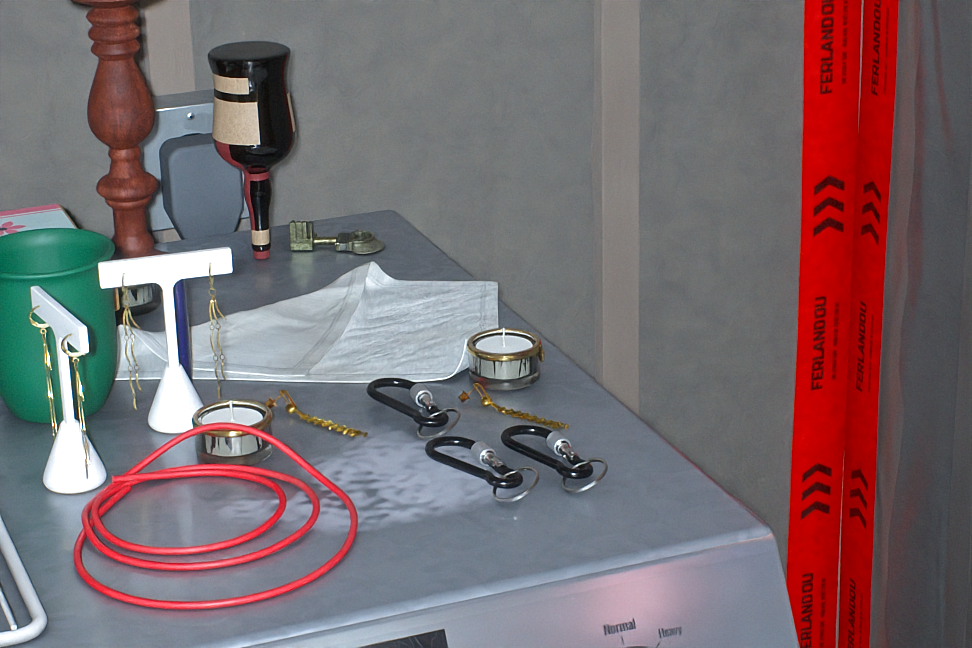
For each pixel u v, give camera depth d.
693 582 1.265
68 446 1.345
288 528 1.298
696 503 1.315
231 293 1.662
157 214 1.845
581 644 1.238
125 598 1.217
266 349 1.550
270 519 1.297
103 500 1.328
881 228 2.112
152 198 1.838
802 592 2.289
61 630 1.192
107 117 1.629
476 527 1.293
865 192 2.129
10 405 1.446
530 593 1.233
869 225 2.132
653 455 1.379
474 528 1.292
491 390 1.480
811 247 2.151
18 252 1.467
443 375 1.501
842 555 2.286
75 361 1.307
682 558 1.265
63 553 1.275
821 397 2.215
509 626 1.227
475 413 1.445
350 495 1.335
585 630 1.240
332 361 1.530
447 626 1.216
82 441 1.328
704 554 1.270
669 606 1.258
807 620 2.304
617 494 1.329
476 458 1.369
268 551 1.264
